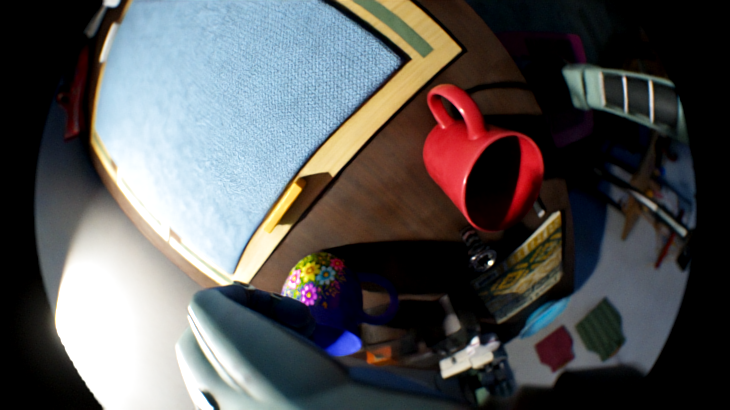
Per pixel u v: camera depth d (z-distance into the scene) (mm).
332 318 165
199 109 163
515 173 154
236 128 179
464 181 120
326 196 230
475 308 364
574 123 522
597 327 525
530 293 347
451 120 168
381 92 174
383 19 137
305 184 208
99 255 149
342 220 246
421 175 221
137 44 88
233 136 183
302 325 80
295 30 136
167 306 252
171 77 135
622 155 808
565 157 485
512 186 157
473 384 707
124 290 177
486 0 684
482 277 293
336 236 257
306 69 157
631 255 524
